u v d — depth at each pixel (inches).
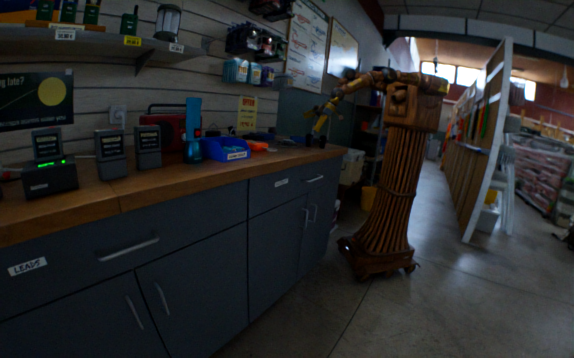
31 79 15.66
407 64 241.03
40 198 10.70
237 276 30.19
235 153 27.74
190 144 23.90
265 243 34.28
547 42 70.89
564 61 69.89
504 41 55.15
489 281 53.88
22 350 7.00
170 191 17.90
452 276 57.97
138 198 15.42
